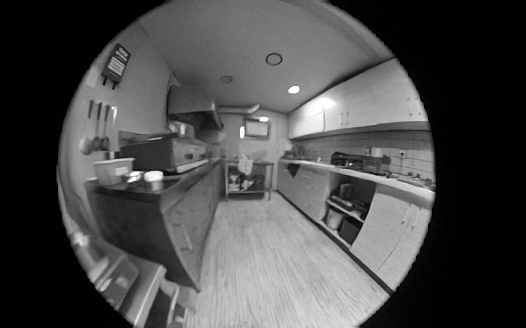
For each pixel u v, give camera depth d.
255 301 0.427
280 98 1.756
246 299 0.443
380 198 0.447
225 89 1.530
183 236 0.439
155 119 0.862
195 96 1.041
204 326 0.212
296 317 0.265
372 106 0.531
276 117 2.398
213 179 1.309
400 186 0.272
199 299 0.398
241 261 0.798
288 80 1.192
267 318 0.294
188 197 0.562
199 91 1.033
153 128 0.860
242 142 2.424
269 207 1.897
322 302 0.313
